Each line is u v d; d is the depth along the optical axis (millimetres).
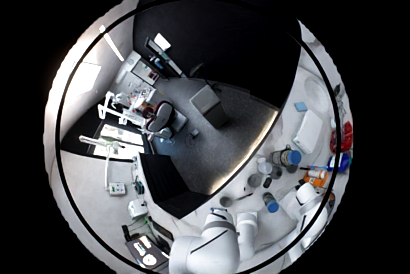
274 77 615
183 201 1016
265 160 370
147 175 1154
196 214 492
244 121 1350
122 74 2445
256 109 1260
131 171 1401
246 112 1360
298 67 246
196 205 913
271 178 324
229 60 977
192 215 505
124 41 875
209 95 970
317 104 229
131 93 3490
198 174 1593
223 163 1385
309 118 201
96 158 884
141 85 3616
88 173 584
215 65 1299
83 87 409
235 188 420
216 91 1869
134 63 2580
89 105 1194
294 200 171
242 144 1285
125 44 1067
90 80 518
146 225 743
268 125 1095
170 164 1865
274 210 184
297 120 287
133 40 1227
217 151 1504
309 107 228
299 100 279
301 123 259
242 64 891
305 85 271
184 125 2169
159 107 1151
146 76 5027
